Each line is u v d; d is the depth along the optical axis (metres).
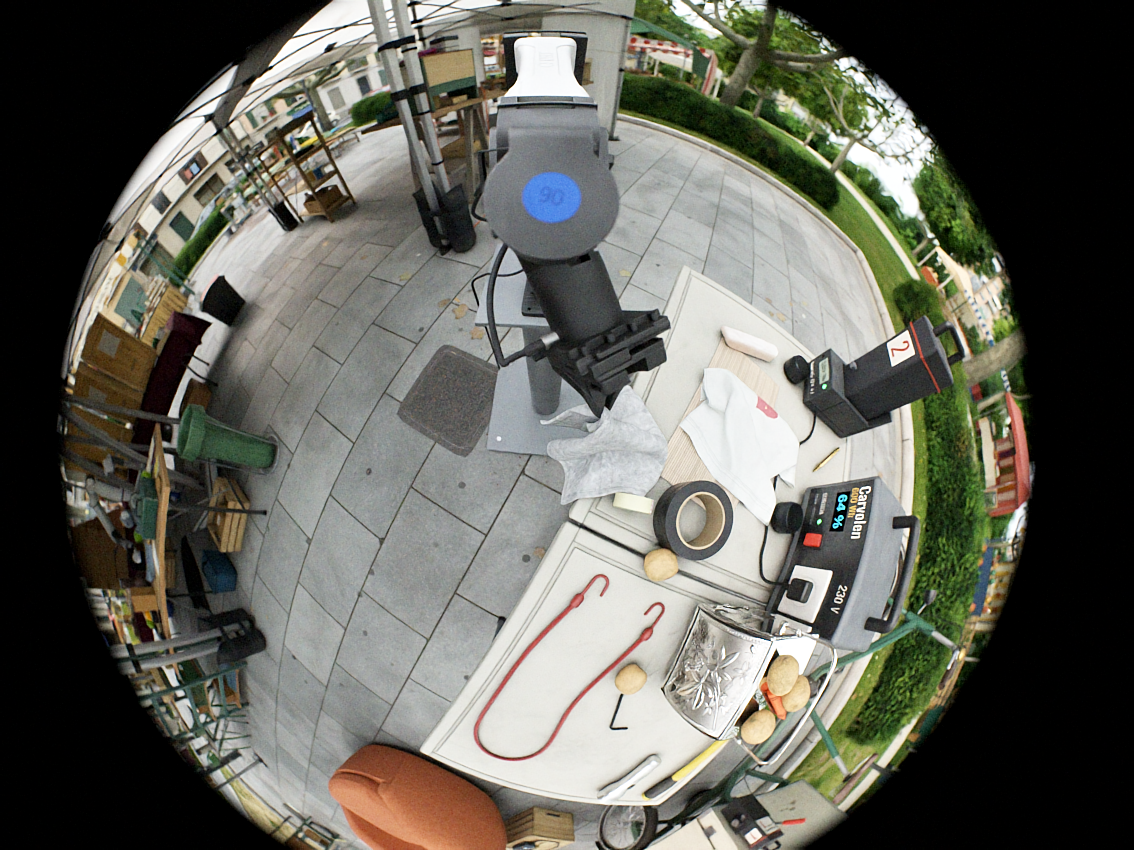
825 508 0.303
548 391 0.916
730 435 0.384
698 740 0.260
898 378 0.203
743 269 1.470
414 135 0.664
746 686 0.172
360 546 1.033
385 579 1.001
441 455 1.141
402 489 1.103
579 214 0.089
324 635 0.894
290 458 1.126
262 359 1.296
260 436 1.047
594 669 0.323
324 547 1.021
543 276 0.162
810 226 1.898
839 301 1.510
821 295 1.492
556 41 0.071
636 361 0.169
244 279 1.621
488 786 0.657
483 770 0.250
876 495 0.201
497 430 1.155
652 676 0.316
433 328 1.297
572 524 0.383
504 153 0.114
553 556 0.370
